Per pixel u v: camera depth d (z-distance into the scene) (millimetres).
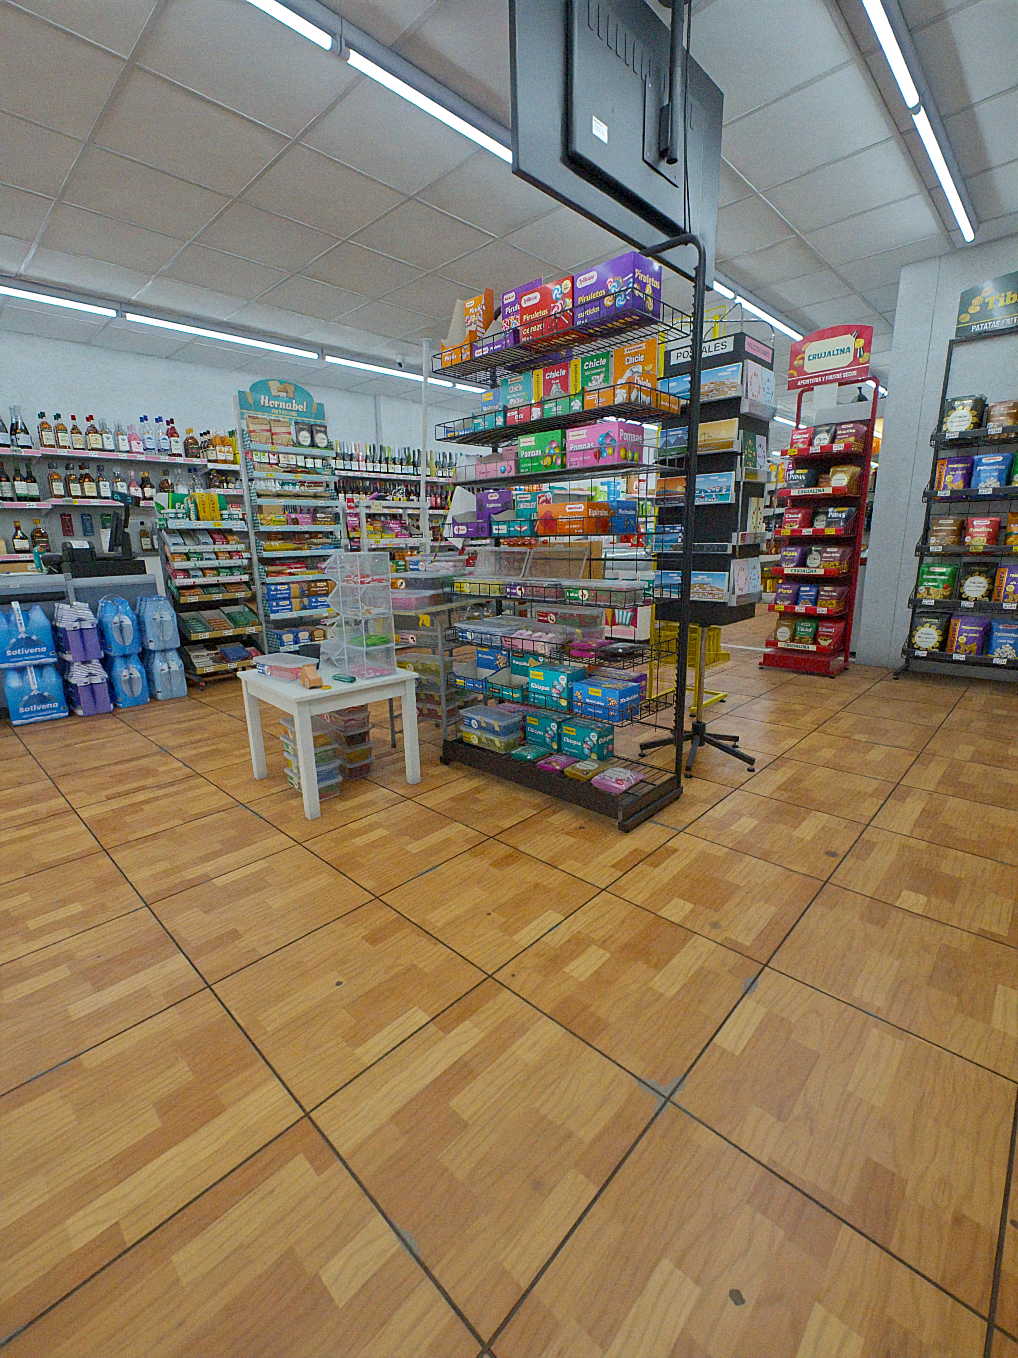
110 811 2221
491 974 1356
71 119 2304
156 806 2255
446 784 2397
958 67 2143
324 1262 821
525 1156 955
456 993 1299
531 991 1300
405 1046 1167
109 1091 1085
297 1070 1119
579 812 2129
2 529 4607
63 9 1831
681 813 2105
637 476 10118
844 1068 1098
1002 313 3440
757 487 2316
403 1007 1264
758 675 4076
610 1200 890
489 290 2123
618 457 1779
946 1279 788
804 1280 790
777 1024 1199
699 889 1657
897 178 2817
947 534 3654
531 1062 1125
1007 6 1895
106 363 4992
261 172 2655
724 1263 810
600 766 2205
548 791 2169
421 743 2879
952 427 3517
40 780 2530
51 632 3348
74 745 2962
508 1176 926
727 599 2236
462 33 1951
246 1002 1287
